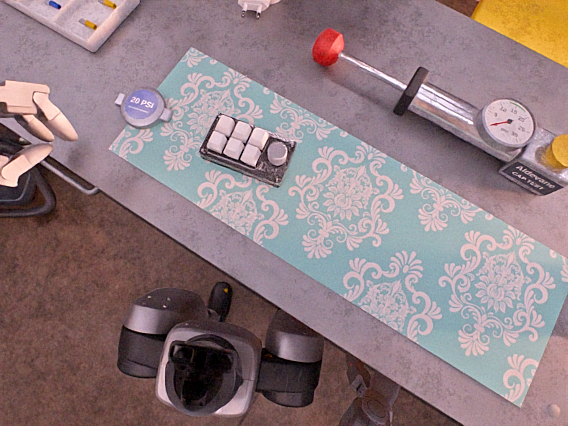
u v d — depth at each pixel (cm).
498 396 35.4
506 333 36.9
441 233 39.6
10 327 120.5
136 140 42.5
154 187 41.1
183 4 47.9
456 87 44.6
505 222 40.1
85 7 47.5
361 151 42.2
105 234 129.0
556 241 39.5
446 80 44.9
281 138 41.5
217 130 40.4
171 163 41.8
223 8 47.7
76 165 41.8
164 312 55.1
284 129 42.9
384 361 36.3
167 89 44.3
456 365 36.1
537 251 39.1
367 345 36.7
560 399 35.3
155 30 46.8
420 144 42.6
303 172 41.5
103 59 45.6
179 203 40.6
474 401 35.3
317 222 39.9
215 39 46.4
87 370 117.1
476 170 41.7
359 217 40.1
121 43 46.3
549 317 37.3
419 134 42.9
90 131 43.0
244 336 48.6
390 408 47.9
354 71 45.2
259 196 40.7
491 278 38.3
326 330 37.1
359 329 37.1
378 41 46.4
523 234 39.6
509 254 39.0
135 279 124.9
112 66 45.4
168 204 40.6
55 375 116.6
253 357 47.1
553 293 37.9
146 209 40.5
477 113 38.9
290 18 47.3
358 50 46.0
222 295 120.7
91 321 121.1
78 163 41.9
